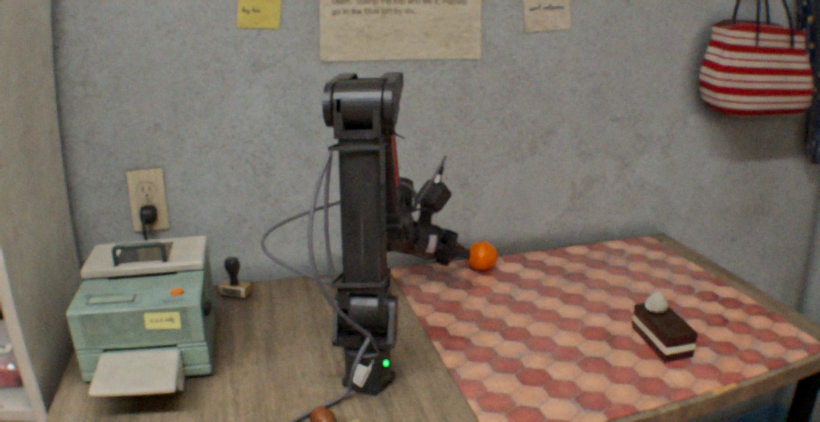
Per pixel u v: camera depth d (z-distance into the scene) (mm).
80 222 1117
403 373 900
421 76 1213
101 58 1052
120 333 826
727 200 1480
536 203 1344
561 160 1332
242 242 1211
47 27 953
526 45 1248
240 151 1165
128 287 890
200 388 851
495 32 1226
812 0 1340
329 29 1146
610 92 1320
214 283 1217
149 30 1064
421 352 957
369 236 823
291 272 1251
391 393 850
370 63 1183
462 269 1254
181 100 1113
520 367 902
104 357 817
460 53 1218
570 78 1289
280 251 1235
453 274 1232
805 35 1295
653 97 1350
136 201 1133
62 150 1074
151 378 774
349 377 824
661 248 1325
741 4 1350
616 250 1324
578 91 1301
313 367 916
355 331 876
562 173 1341
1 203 733
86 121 1074
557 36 1259
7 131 768
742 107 1265
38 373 792
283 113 1167
